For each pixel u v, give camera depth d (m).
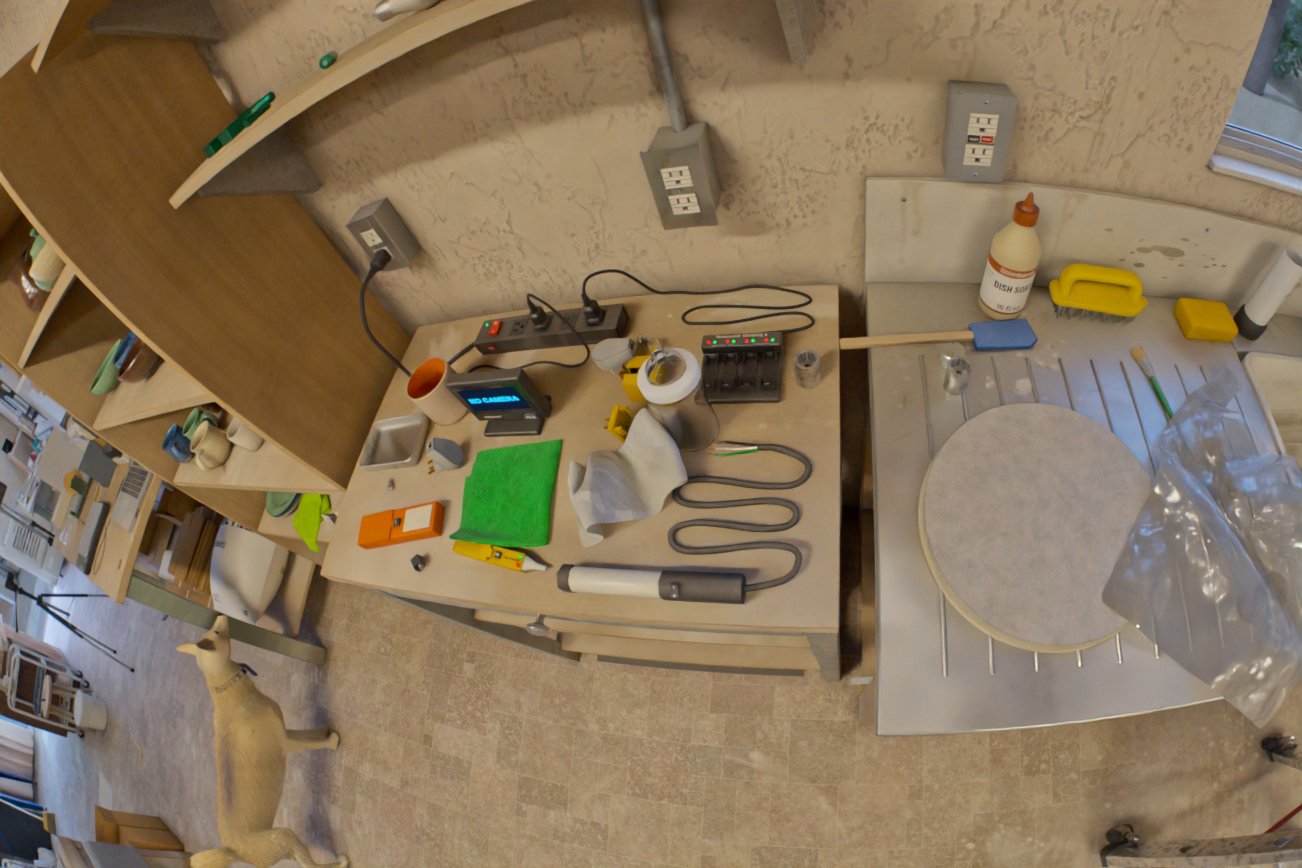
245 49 0.303
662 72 0.466
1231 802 0.995
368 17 0.344
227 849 0.668
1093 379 0.647
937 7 0.404
